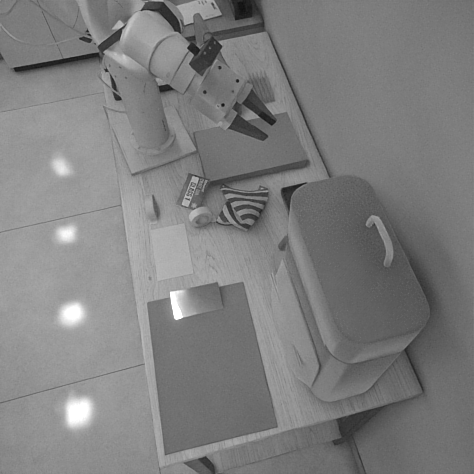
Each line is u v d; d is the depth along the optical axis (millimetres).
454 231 712
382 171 913
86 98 2671
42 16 2502
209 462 1418
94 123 2575
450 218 715
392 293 656
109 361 1919
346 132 1052
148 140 1242
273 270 1101
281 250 1124
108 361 1919
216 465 1537
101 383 1877
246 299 1064
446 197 712
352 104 983
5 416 1828
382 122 865
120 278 2103
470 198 654
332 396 903
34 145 2508
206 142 1269
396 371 978
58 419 1816
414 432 1074
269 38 1510
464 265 707
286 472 1701
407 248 883
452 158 674
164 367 993
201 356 1002
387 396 954
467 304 725
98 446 1763
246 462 1539
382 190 933
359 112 957
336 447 1736
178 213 1189
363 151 982
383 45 797
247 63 1456
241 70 1441
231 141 1268
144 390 1858
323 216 722
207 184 1199
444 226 737
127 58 854
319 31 1076
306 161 1259
